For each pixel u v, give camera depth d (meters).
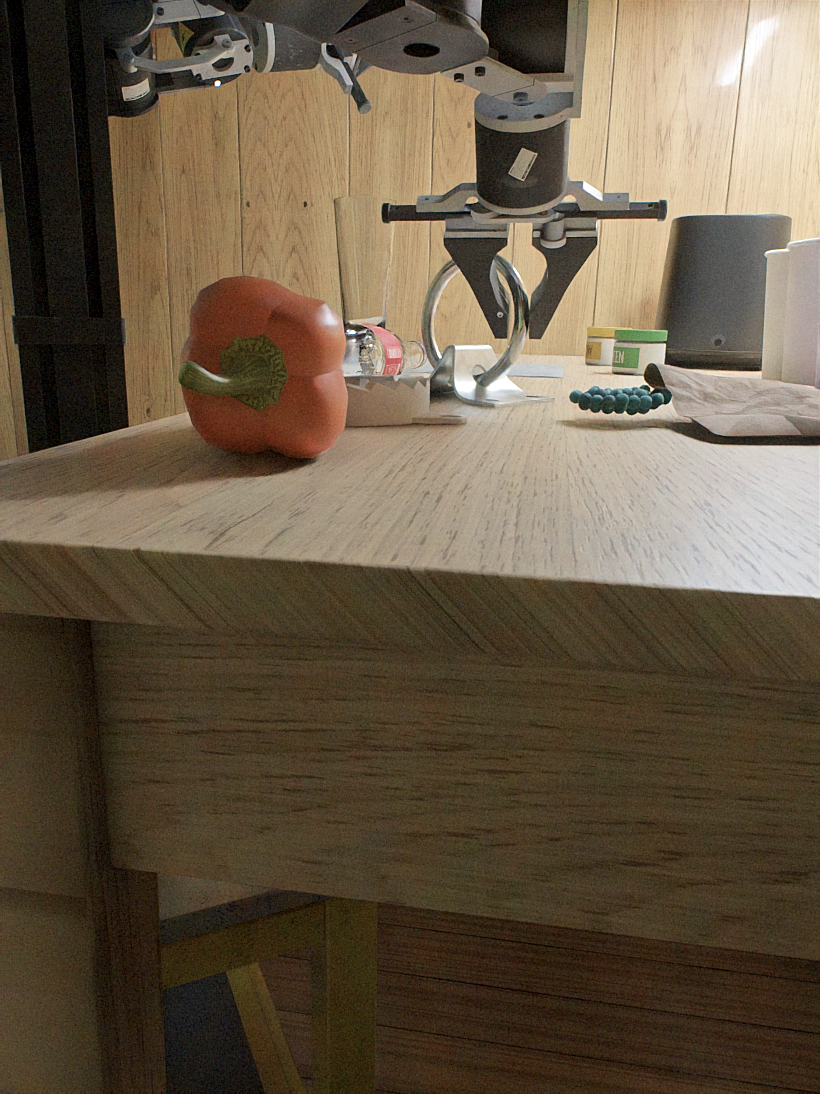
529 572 0.208
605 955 1.092
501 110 0.477
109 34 0.644
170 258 1.438
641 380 0.852
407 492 0.297
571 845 0.266
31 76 0.469
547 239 0.524
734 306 1.017
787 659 0.199
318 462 0.352
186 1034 0.660
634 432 0.466
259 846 0.286
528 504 0.283
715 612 0.199
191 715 0.277
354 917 0.522
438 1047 0.950
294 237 1.395
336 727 0.269
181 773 0.284
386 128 1.327
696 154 1.265
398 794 0.272
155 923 0.343
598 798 0.260
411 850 0.276
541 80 0.450
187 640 0.270
